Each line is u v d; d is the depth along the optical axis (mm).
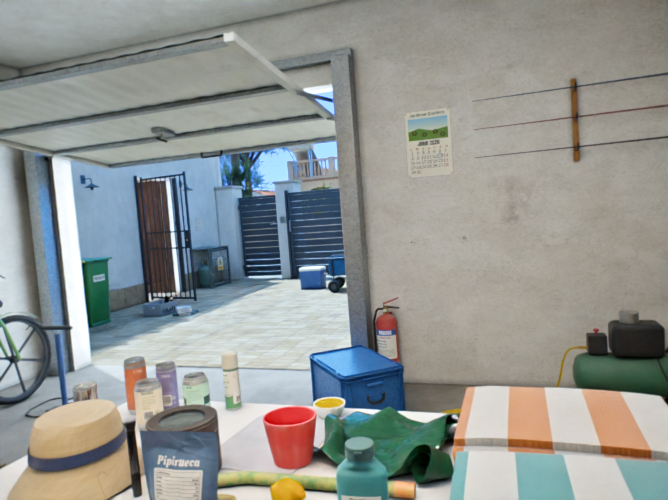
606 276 3270
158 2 3451
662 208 3141
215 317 6845
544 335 3417
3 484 1070
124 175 8320
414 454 968
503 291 3476
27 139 4105
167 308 7332
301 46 3776
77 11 3498
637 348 2905
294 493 883
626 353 2926
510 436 942
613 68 3160
